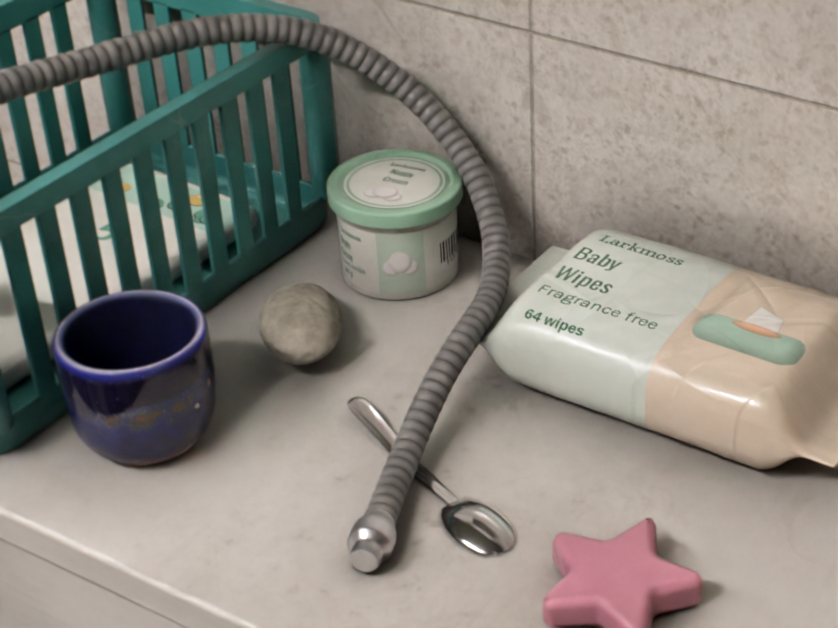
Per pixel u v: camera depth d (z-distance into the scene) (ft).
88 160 2.577
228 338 2.930
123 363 2.729
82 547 2.483
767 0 2.612
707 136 2.804
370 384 2.818
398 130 3.171
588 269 2.794
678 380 2.583
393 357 2.883
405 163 3.066
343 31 3.115
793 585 2.415
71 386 2.531
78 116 3.320
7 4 3.074
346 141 3.259
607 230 2.914
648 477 2.616
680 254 2.842
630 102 2.852
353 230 2.966
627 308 2.698
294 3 3.144
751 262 2.891
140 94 3.508
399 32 3.044
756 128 2.745
